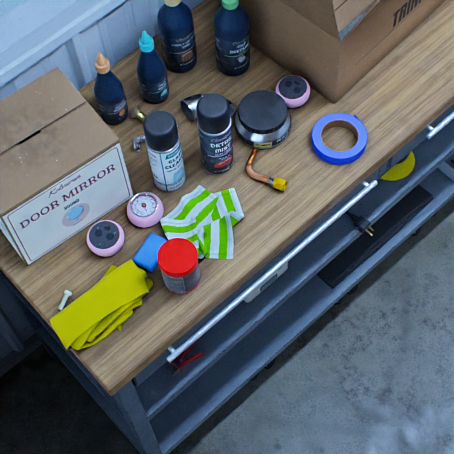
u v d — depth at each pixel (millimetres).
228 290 1713
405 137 1858
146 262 1721
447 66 1941
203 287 1708
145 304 1696
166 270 1623
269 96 1845
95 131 1643
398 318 2688
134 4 1959
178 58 1914
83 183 1661
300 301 2468
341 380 2602
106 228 1735
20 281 1731
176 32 1841
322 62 1825
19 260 1753
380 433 2522
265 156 1847
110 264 1740
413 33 1989
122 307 1654
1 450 2543
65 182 1621
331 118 1858
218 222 1763
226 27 1817
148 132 1647
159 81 1861
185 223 1772
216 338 2068
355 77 1899
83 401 2603
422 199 2591
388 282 2747
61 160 1615
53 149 1627
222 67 1934
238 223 1773
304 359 2638
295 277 2135
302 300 2469
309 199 1793
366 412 2553
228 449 2518
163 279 1697
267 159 1843
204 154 1778
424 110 1887
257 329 2433
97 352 1653
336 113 1863
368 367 2618
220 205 1793
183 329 1681
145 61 1816
